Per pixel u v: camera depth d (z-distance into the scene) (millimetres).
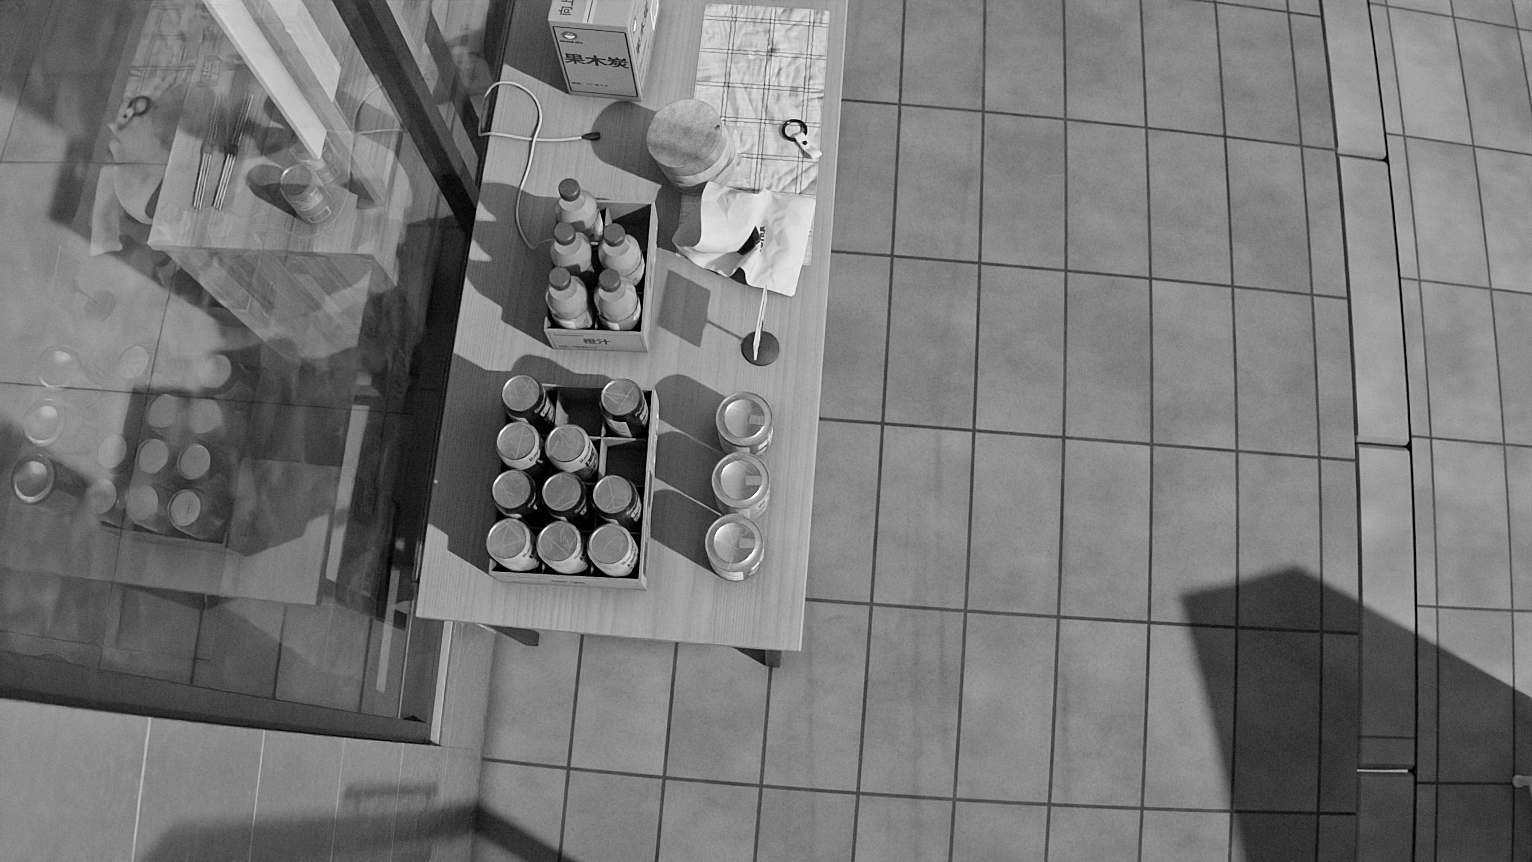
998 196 2919
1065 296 2854
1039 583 2686
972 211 2909
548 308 1972
